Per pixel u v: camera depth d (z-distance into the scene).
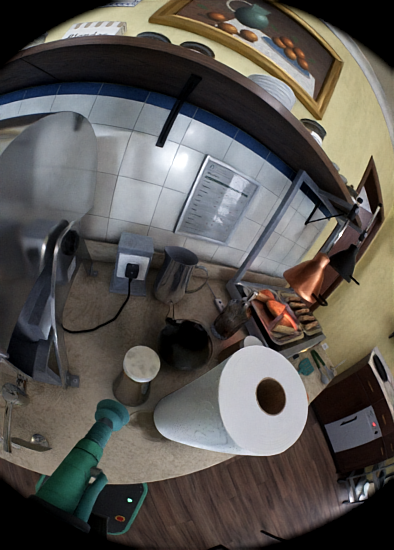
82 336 0.319
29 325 0.135
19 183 0.071
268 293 0.657
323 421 0.880
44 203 0.130
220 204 0.548
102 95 0.206
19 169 0.062
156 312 0.484
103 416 0.083
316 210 0.666
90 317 0.369
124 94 0.226
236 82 0.141
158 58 0.097
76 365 0.259
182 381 0.342
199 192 0.501
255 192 0.532
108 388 0.257
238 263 0.781
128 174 0.406
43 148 0.081
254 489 0.364
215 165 0.447
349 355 1.219
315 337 0.619
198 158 0.425
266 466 0.560
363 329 1.149
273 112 0.195
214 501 0.280
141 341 0.387
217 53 0.159
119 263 0.408
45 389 0.176
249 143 0.410
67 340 0.289
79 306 0.374
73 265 0.271
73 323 0.330
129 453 0.159
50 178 0.123
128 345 0.362
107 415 0.084
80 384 0.232
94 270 0.495
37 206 0.117
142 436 0.201
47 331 0.168
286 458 0.612
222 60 0.182
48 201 0.139
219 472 0.516
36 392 0.158
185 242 0.628
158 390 0.302
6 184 0.054
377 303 1.046
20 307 0.108
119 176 0.401
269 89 0.174
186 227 0.580
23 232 0.102
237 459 0.624
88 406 0.204
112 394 0.251
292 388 0.125
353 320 1.302
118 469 0.118
